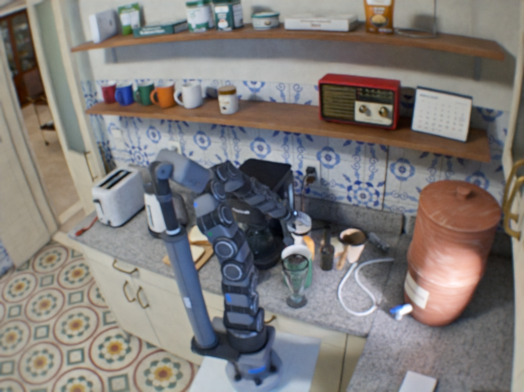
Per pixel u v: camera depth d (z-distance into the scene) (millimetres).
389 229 1568
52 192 4023
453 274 990
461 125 1098
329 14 1154
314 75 1387
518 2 900
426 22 1095
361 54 1263
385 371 1042
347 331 1213
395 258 1453
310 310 1288
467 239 918
